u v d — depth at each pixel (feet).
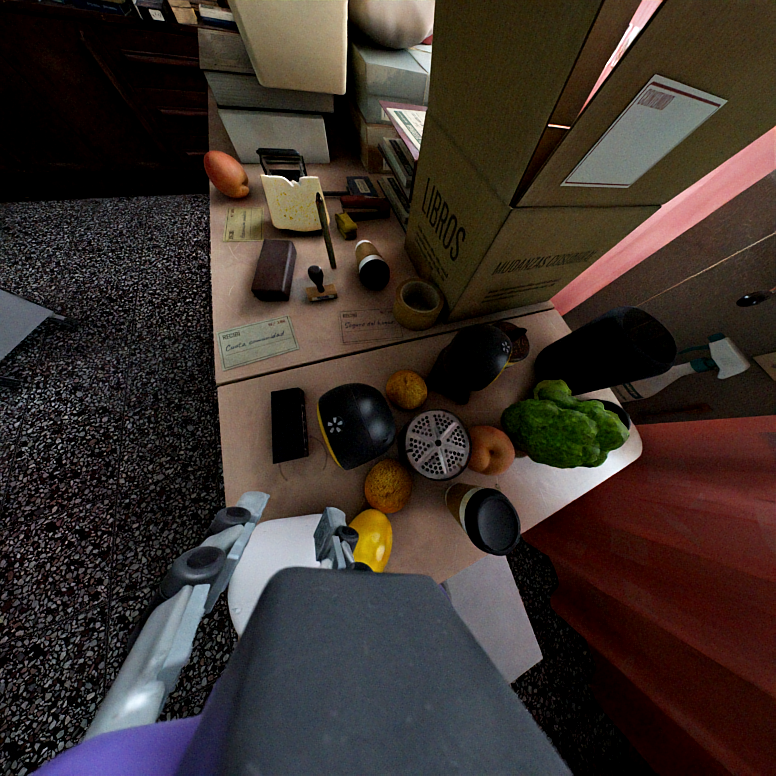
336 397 0.615
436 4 0.637
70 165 3.674
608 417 0.731
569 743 2.332
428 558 0.863
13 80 2.813
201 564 0.168
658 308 1.558
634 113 0.471
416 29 1.375
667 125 0.527
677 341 1.509
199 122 3.760
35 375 2.852
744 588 1.260
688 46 0.375
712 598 1.343
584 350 0.994
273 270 1.167
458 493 0.811
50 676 1.914
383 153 1.590
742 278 1.182
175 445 2.836
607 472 1.151
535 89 0.475
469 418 1.132
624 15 0.825
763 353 1.182
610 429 0.721
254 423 0.945
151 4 2.721
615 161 0.595
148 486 2.615
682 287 1.415
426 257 1.285
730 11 0.342
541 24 0.418
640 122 0.497
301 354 1.107
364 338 1.204
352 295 1.312
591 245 1.047
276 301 1.205
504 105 0.559
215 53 1.357
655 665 1.800
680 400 1.575
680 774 1.729
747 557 1.034
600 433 0.737
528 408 0.884
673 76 0.419
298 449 0.861
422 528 0.901
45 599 2.097
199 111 3.631
